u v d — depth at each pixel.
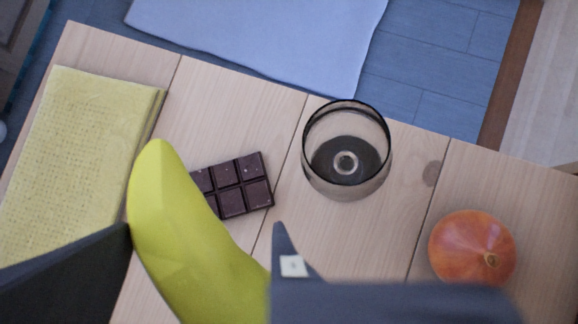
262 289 0.140
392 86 1.394
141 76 0.525
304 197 0.477
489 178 0.454
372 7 1.420
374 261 0.456
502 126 1.330
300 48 1.442
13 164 0.530
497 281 0.389
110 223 0.490
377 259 0.456
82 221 0.495
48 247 0.497
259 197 0.474
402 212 0.460
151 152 0.148
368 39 1.406
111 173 0.499
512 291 0.435
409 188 0.463
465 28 1.391
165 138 0.509
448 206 0.455
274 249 0.113
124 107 0.509
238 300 0.134
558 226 0.438
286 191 0.480
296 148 0.486
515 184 0.450
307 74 1.415
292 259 0.101
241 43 1.469
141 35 1.542
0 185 0.528
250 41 1.469
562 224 0.438
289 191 0.480
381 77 1.403
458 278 0.392
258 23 1.476
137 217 0.141
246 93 0.504
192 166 0.499
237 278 0.138
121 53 0.533
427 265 0.449
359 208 0.467
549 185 0.445
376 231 0.461
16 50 1.467
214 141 0.500
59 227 0.498
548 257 0.435
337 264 0.461
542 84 1.337
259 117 0.497
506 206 0.447
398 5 1.432
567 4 1.364
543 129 1.316
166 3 1.534
